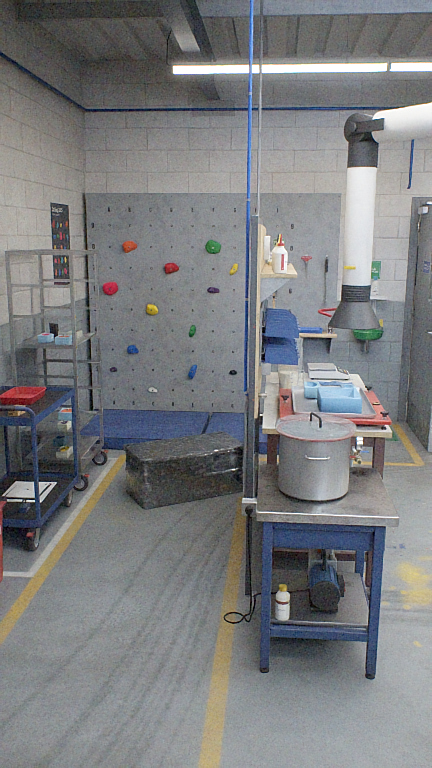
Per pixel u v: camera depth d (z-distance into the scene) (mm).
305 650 3010
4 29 4539
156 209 6357
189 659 2940
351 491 2890
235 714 2604
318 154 6290
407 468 5393
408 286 6472
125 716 2589
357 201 3698
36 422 3773
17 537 4113
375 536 2676
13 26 4690
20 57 4830
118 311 6601
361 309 3803
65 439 5203
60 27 5291
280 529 2739
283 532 2741
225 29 5382
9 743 2447
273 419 3416
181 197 6313
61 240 5839
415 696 2713
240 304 6486
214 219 6332
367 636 2779
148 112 6334
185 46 4487
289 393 3766
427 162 6226
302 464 2746
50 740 2463
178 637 3100
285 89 6191
